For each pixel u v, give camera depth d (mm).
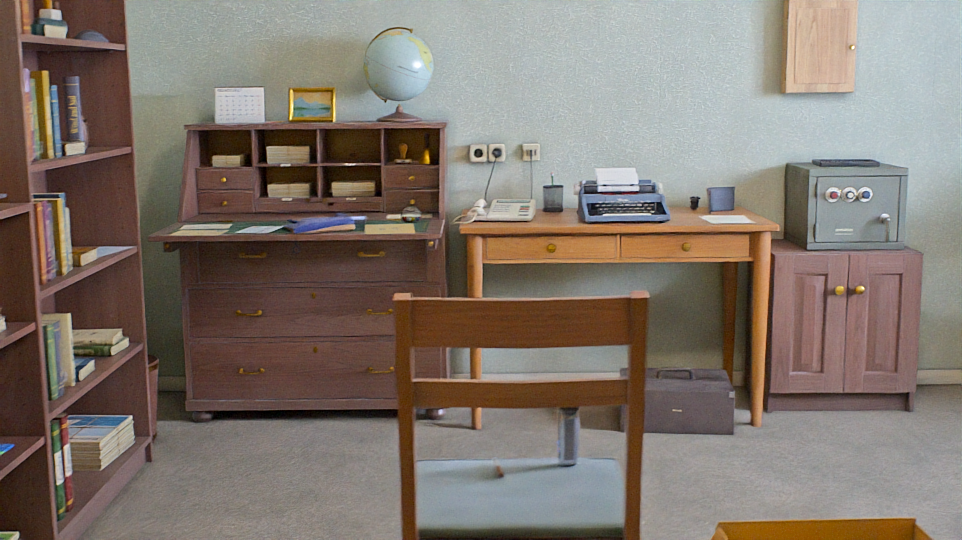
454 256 4545
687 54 4413
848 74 4346
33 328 2751
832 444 3875
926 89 4433
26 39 2774
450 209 4514
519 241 3973
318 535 3139
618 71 4424
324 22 4395
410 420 1914
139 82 4434
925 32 4397
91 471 3412
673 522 3206
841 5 4304
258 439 3989
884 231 4193
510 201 4228
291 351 4134
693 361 4614
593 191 4181
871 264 4128
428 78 4232
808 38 4321
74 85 3264
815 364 4193
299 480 3574
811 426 4077
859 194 4168
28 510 2843
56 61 3548
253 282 4104
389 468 3677
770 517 3236
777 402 4260
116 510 3337
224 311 4110
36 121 2949
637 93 4438
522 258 3983
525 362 4616
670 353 4608
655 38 4403
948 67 4419
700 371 4240
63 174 3606
